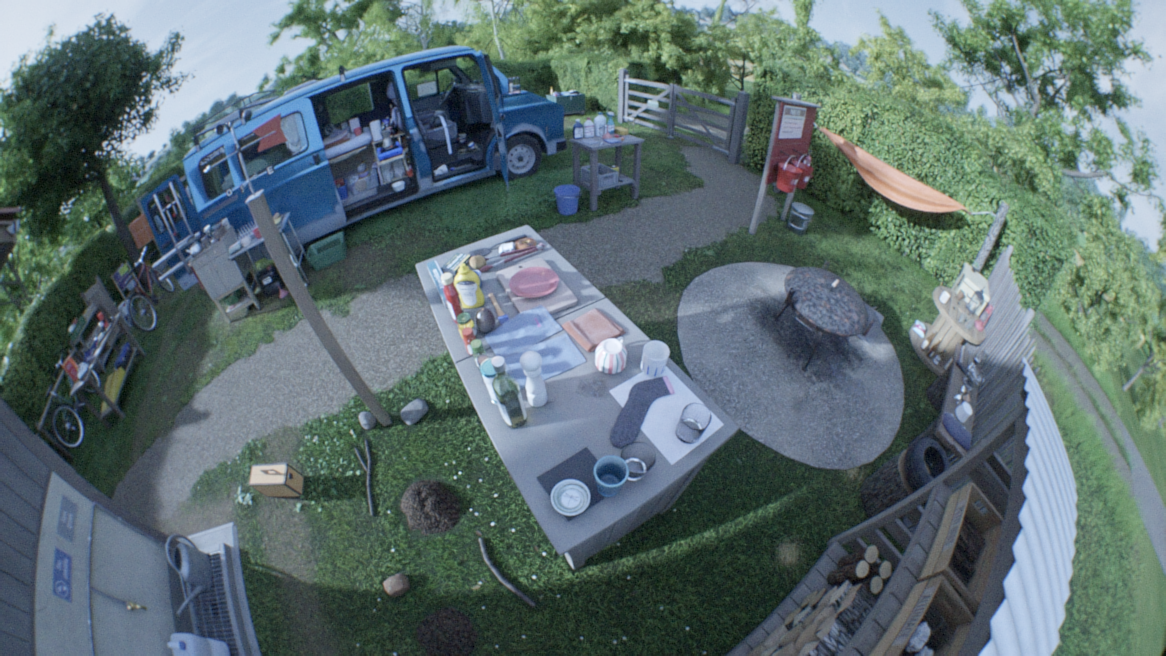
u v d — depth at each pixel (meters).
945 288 1.948
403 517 1.437
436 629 0.995
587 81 7.753
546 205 3.795
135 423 1.327
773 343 2.273
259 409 1.813
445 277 1.138
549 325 1.246
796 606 0.940
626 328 1.233
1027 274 1.509
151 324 2.511
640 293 2.707
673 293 2.702
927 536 0.505
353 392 2.009
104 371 1.601
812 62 6.971
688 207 3.844
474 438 1.816
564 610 1.138
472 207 3.782
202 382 1.908
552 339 1.196
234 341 2.310
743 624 0.997
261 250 2.871
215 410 1.725
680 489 1.205
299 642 0.749
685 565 1.273
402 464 1.666
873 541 0.934
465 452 1.738
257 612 0.773
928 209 2.349
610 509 0.770
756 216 3.274
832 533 1.239
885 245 3.413
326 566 1.136
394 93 3.083
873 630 0.369
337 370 2.142
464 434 1.833
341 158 3.115
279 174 2.517
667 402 1.001
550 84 9.076
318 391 1.992
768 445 1.701
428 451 1.740
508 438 0.924
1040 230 1.133
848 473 1.476
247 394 1.896
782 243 3.309
